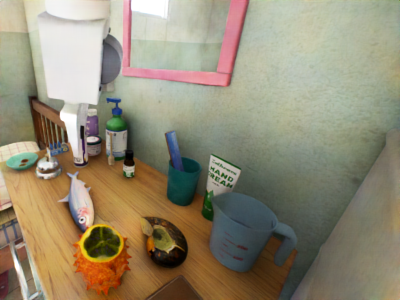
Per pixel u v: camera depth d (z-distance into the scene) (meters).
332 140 0.287
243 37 0.345
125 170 0.529
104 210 0.427
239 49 0.354
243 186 0.406
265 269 0.307
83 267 0.250
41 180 0.532
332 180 0.297
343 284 0.154
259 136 0.361
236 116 0.385
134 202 0.449
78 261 0.252
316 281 0.240
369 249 0.139
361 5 0.240
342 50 0.260
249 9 0.329
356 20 0.245
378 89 0.244
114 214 0.416
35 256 0.330
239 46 0.353
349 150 0.276
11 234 0.826
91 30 0.168
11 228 0.817
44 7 1.008
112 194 0.476
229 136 0.405
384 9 0.228
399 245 0.095
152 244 0.318
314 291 0.226
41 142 1.495
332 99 0.277
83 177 0.544
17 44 1.304
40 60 1.253
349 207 0.260
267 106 0.341
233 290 0.280
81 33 0.171
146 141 0.616
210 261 0.319
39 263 0.319
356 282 0.134
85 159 0.590
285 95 0.318
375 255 0.126
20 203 0.449
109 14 0.202
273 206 0.370
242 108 0.373
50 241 0.356
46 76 0.205
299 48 0.292
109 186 0.505
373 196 0.187
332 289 0.172
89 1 0.159
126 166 0.522
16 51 1.313
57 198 0.464
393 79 0.234
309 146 0.309
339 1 0.252
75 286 0.286
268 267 0.310
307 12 0.277
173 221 0.397
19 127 1.480
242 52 0.352
